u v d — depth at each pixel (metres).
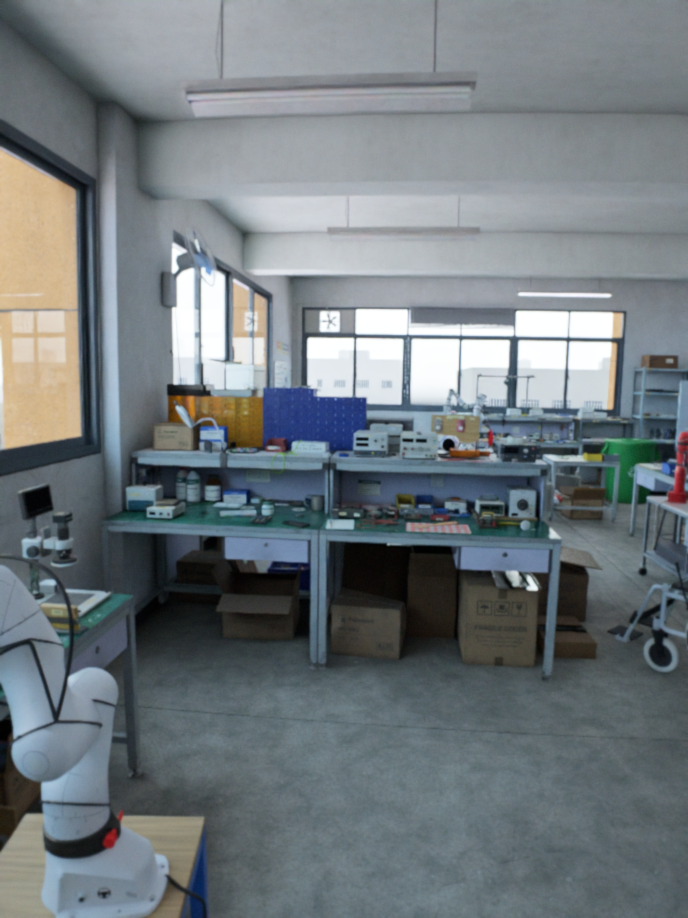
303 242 6.668
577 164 3.557
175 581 4.671
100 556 3.733
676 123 3.472
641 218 5.737
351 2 2.522
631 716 2.953
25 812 2.191
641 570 5.198
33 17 2.608
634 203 5.271
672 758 2.603
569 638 3.638
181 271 4.285
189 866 1.144
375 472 4.046
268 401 4.139
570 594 4.144
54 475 3.209
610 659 3.588
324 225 6.347
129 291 3.773
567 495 7.641
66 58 2.976
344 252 6.639
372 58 2.986
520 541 3.238
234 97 2.540
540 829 2.179
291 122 3.686
